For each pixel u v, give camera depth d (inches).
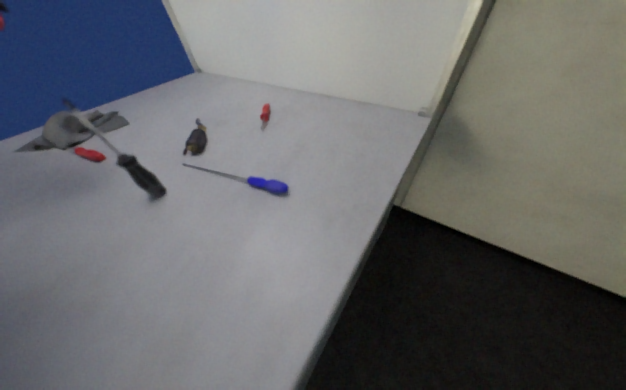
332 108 24.87
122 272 11.84
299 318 9.49
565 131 21.39
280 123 23.21
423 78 20.00
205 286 10.88
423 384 26.52
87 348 9.32
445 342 29.32
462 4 15.40
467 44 21.29
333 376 27.75
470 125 25.99
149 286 11.12
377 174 15.95
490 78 22.01
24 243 13.93
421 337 29.94
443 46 17.59
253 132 22.24
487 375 26.63
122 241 13.39
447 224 39.09
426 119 21.24
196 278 11.23
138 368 8.66
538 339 28.74
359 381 27.20
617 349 27.37
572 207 25.52
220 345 9.00
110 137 24.17
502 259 36.86
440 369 27.38
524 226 30.67
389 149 18.10
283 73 29.70
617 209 23.15
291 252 11.87
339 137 20.15
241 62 33.24
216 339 9.17
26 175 19.86
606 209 23.72
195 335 9.34
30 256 13.14
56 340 9.65
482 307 31.95
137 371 8.60
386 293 34.45
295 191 15.36
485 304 32.20
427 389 26.17
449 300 32.98
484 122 24.93
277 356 8.57
